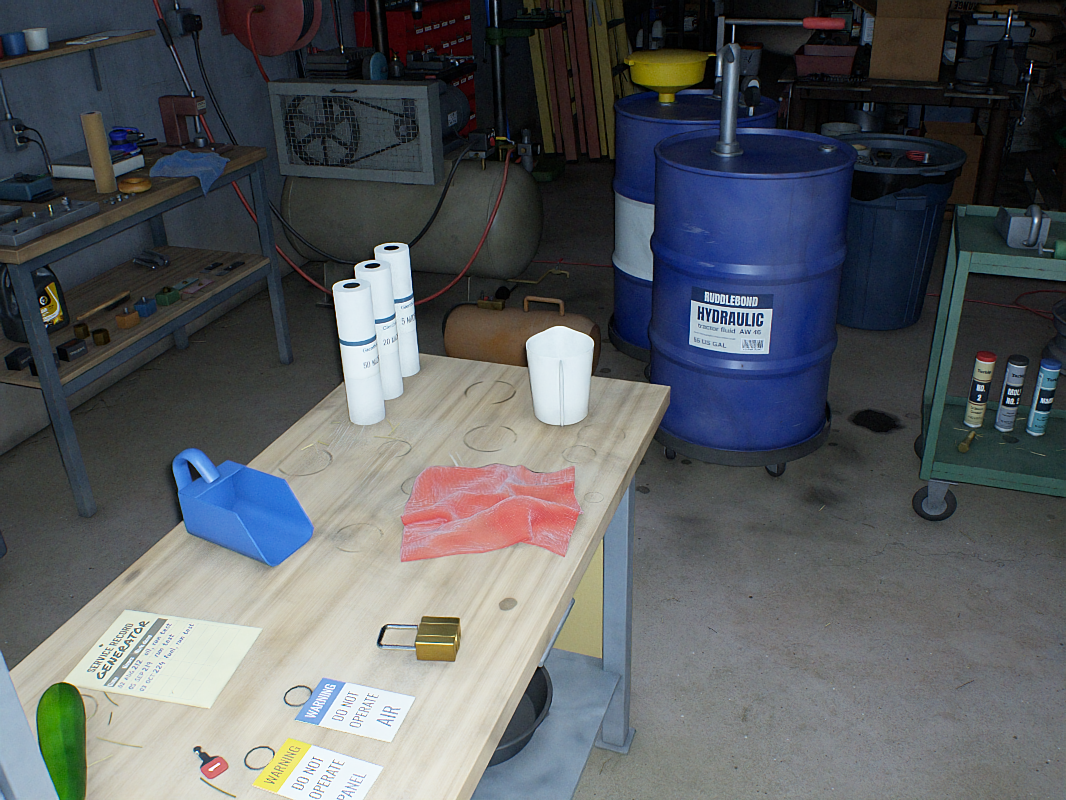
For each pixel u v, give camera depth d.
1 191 3.024
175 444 3.399
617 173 3.511
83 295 3.445
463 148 4.204
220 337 4.223
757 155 2.818
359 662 1.173
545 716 1.829
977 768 2.045
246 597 1.288
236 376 3.871
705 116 3.321
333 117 4.045
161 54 3.812
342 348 1.643
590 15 6.323
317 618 1.247
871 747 2.110
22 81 3.208
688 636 2.451
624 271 3.586
